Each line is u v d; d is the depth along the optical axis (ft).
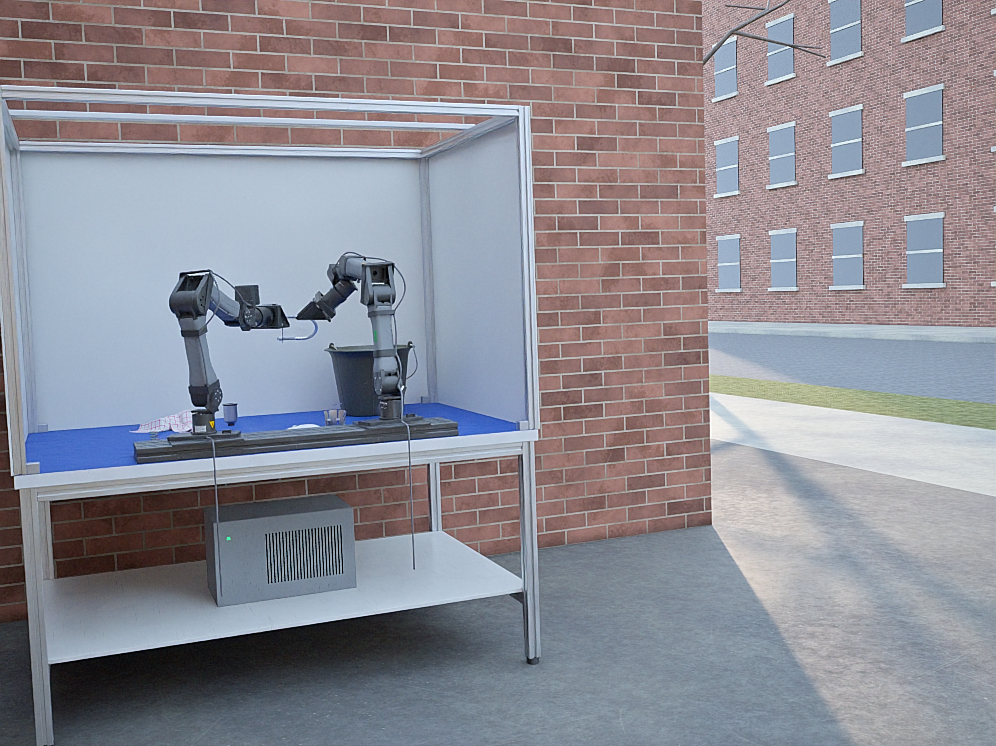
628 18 15.198
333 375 12.680
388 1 13.802
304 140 13.470
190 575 11.401
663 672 10.108
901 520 16.110
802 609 11.904
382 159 12.769
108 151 11.483
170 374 11.954
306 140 13.480
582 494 15.323
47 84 12.269
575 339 15.142
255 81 13.192
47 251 11.393
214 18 12.958
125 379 11.771
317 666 10.596
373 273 10.262
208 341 12.096
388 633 11.555
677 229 15.710
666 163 15.575
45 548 11.424
